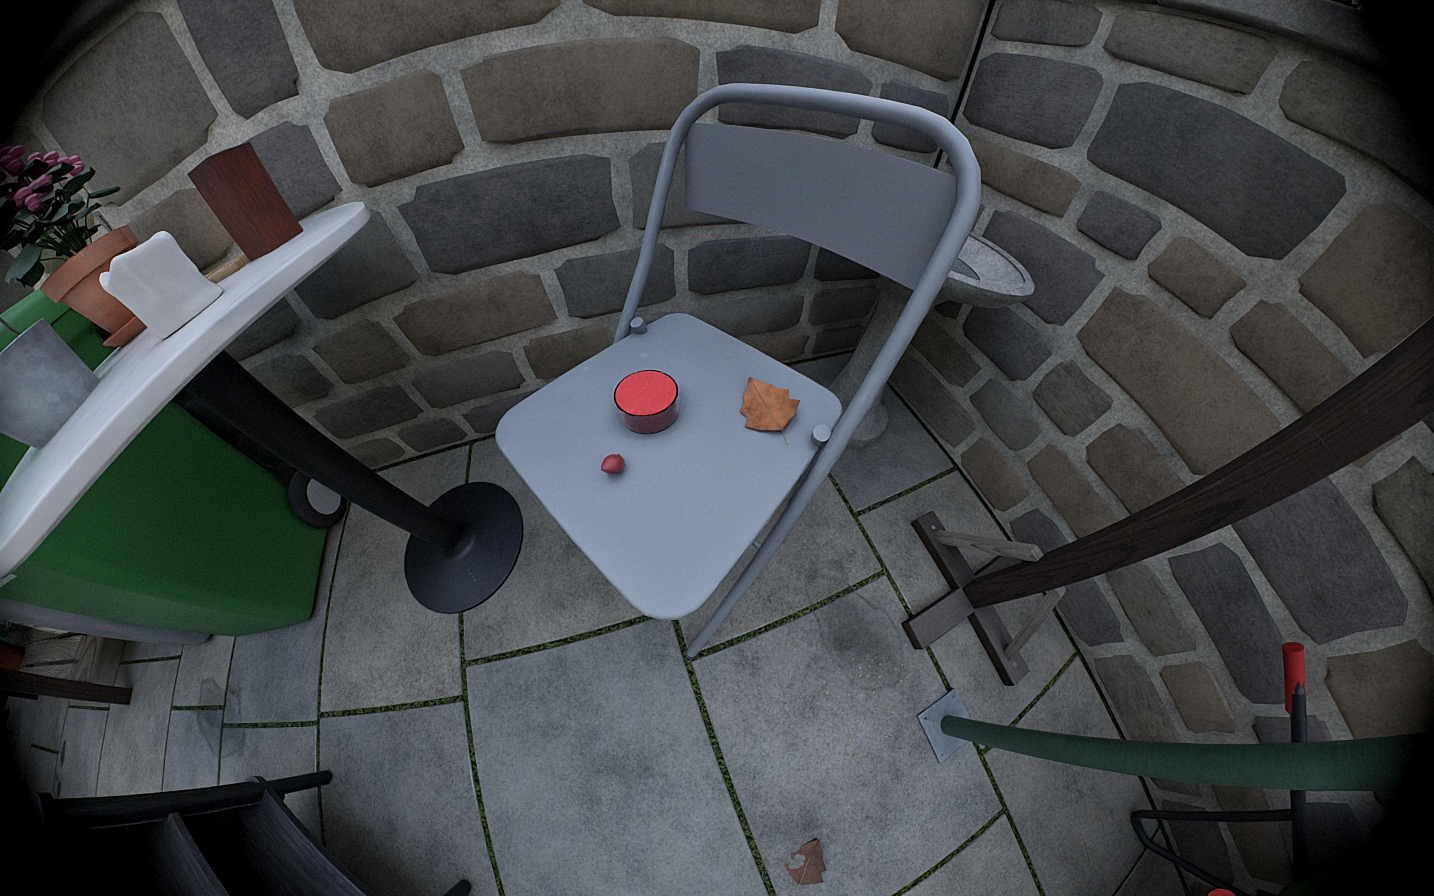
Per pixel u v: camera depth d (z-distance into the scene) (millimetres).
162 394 77
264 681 399
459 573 648
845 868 351
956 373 830
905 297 596
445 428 815
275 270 139
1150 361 364
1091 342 465
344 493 391
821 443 369
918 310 266
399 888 241
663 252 671
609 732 504
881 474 880
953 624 601
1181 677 302
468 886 277
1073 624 569
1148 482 400
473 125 359
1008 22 321
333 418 616
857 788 443
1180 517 232
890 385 1131
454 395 744
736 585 477
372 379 611
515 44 292
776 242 737
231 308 111
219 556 325
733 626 640
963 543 646
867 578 708
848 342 1168
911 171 236
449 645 564
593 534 304
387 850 282
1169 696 321
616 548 297
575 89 373
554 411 397
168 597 203
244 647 426
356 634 534
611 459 329
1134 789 312
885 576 706
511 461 350
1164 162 232
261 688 387
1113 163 308
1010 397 684
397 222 414
